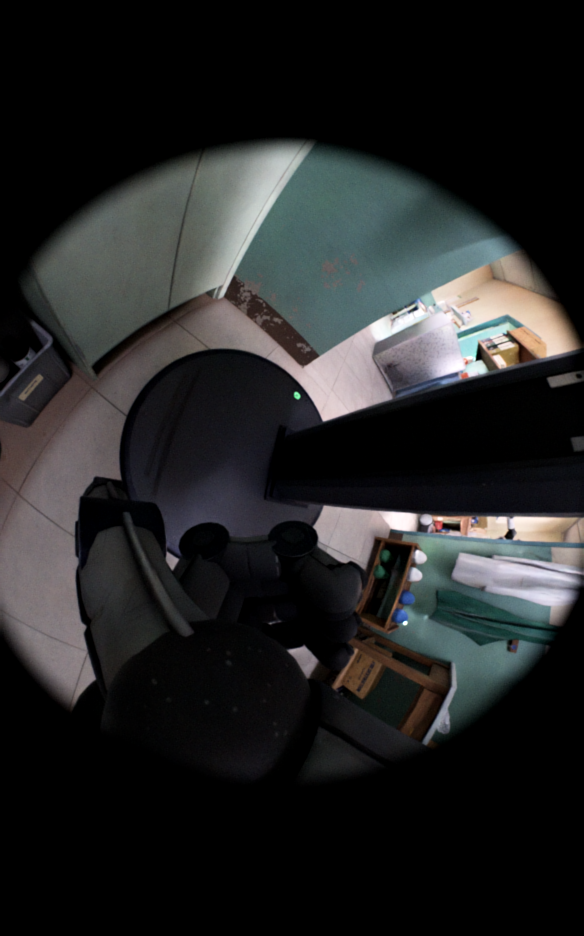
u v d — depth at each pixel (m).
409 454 0.163
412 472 0.155
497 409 0.088
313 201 0.201
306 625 0.054
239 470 0.351
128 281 0.198
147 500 0.248
